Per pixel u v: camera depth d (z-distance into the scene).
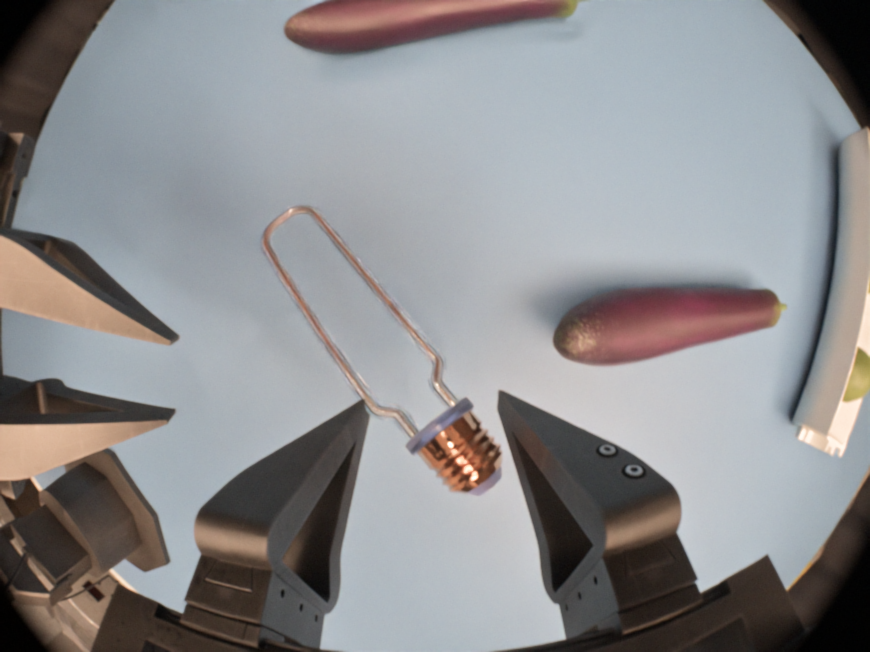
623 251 0.206
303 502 0.070
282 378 0.232
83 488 0.221
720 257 0.199
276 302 0.225
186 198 0.219
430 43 0.194
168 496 0.260
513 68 0.193
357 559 0.250
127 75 0.206
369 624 0.264
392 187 0.211
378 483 0.238
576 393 0.220
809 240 0.186
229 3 0.193
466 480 0.103
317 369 0.229
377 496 0.240
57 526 0.183
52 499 0.186
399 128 0.205
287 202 0.216
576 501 0.063
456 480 0.106
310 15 0.149
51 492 0.188
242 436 0.241
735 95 0.176
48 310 0.055
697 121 0.186
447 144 0.205
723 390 0.212
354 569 0.252
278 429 0.238
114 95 0.210
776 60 0.159
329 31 0.159
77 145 0.219
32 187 0.230
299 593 0.060
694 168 0.192
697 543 0.232
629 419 0.220
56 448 0.058
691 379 0.213
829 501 0.217
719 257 0.199
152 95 0.209
